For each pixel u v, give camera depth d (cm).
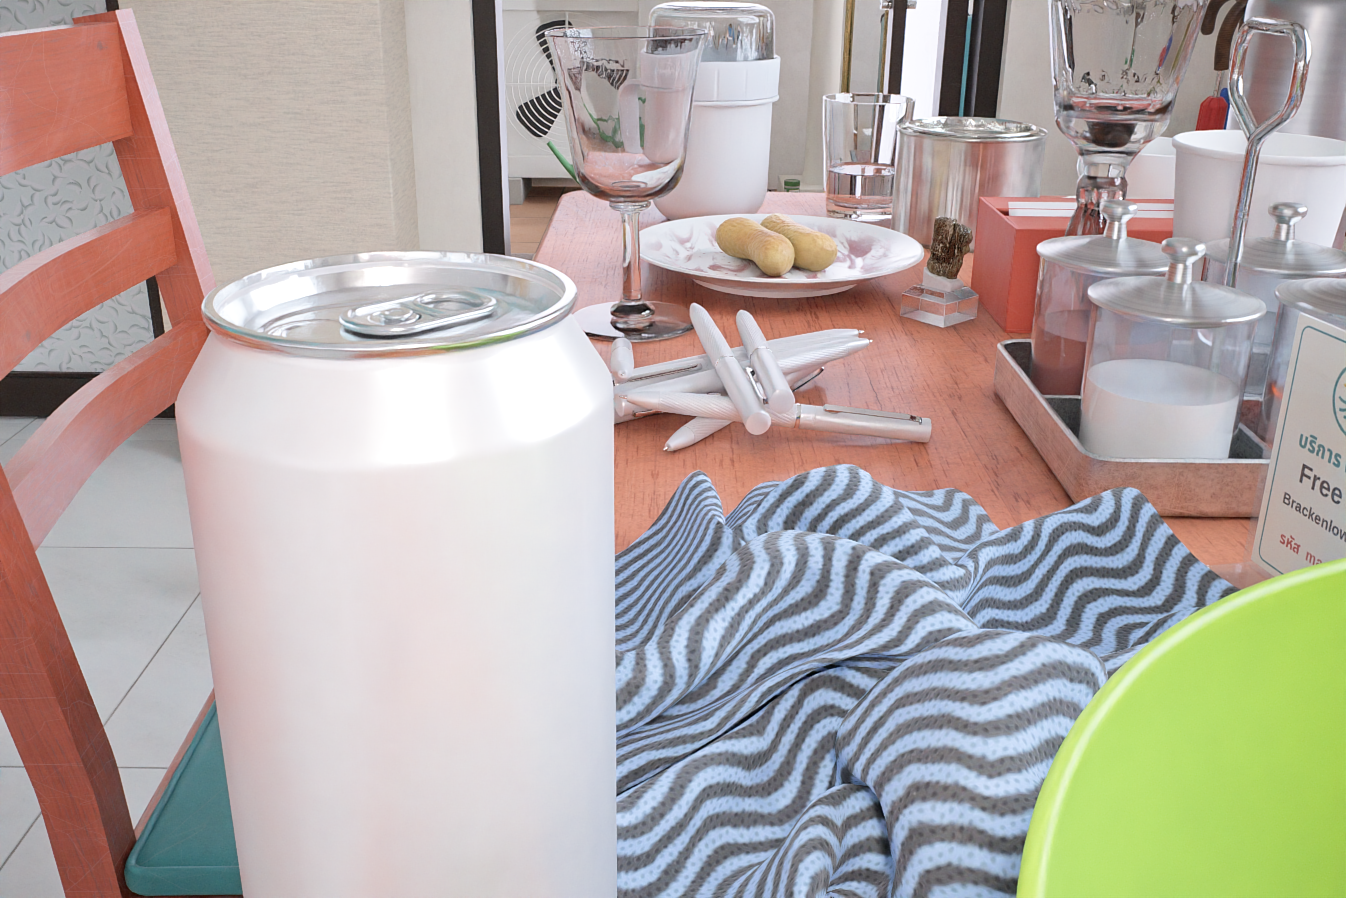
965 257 89.8
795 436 57.2
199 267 99.6
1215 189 62.4
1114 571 42.7
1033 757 26.9
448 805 18.9
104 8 238.3
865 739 29.4
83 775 71.2
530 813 19.7
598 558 19.7
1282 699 20.1
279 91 220.4
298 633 17.9
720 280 76.1
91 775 71.7
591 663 20.1
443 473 17.1
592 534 19.4
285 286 20.7
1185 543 47.5
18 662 68.5
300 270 21.0
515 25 465.3
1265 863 19.9
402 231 235.7
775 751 32.0
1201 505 49.0
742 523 40.8
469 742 18.7
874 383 64.1
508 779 19.3
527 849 19.9
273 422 17.1
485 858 19.5
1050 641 28.4
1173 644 17.9
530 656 18.8
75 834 72.7
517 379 17.8
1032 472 53.7
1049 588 41.6
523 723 19.1
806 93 507.6
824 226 90.4
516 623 18.4
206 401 17.8
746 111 94.2
